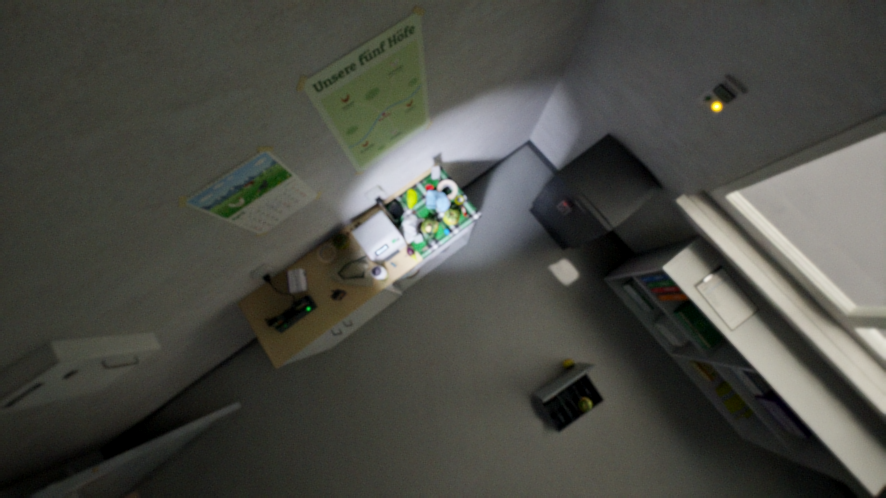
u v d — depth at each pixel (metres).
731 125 1.397
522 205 2.765
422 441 2.351
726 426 2.359
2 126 0.552
